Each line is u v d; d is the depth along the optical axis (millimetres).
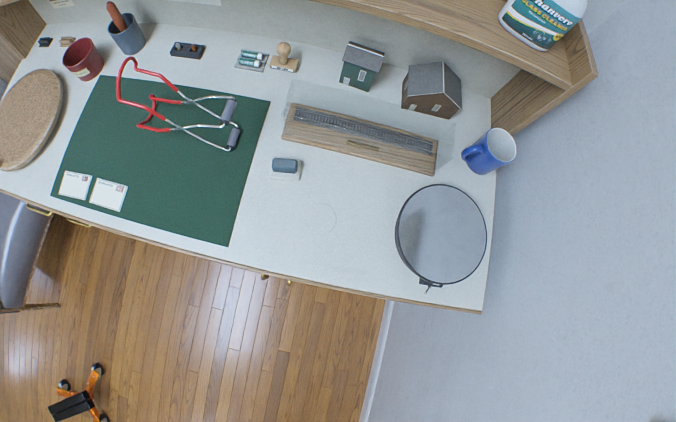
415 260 566
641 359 253
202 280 1357
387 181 637
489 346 611
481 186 663
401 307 1238
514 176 675
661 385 202
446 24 401
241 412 1251
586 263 409
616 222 362
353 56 585
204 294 1346
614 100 384
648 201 304
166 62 637
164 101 570
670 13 223
